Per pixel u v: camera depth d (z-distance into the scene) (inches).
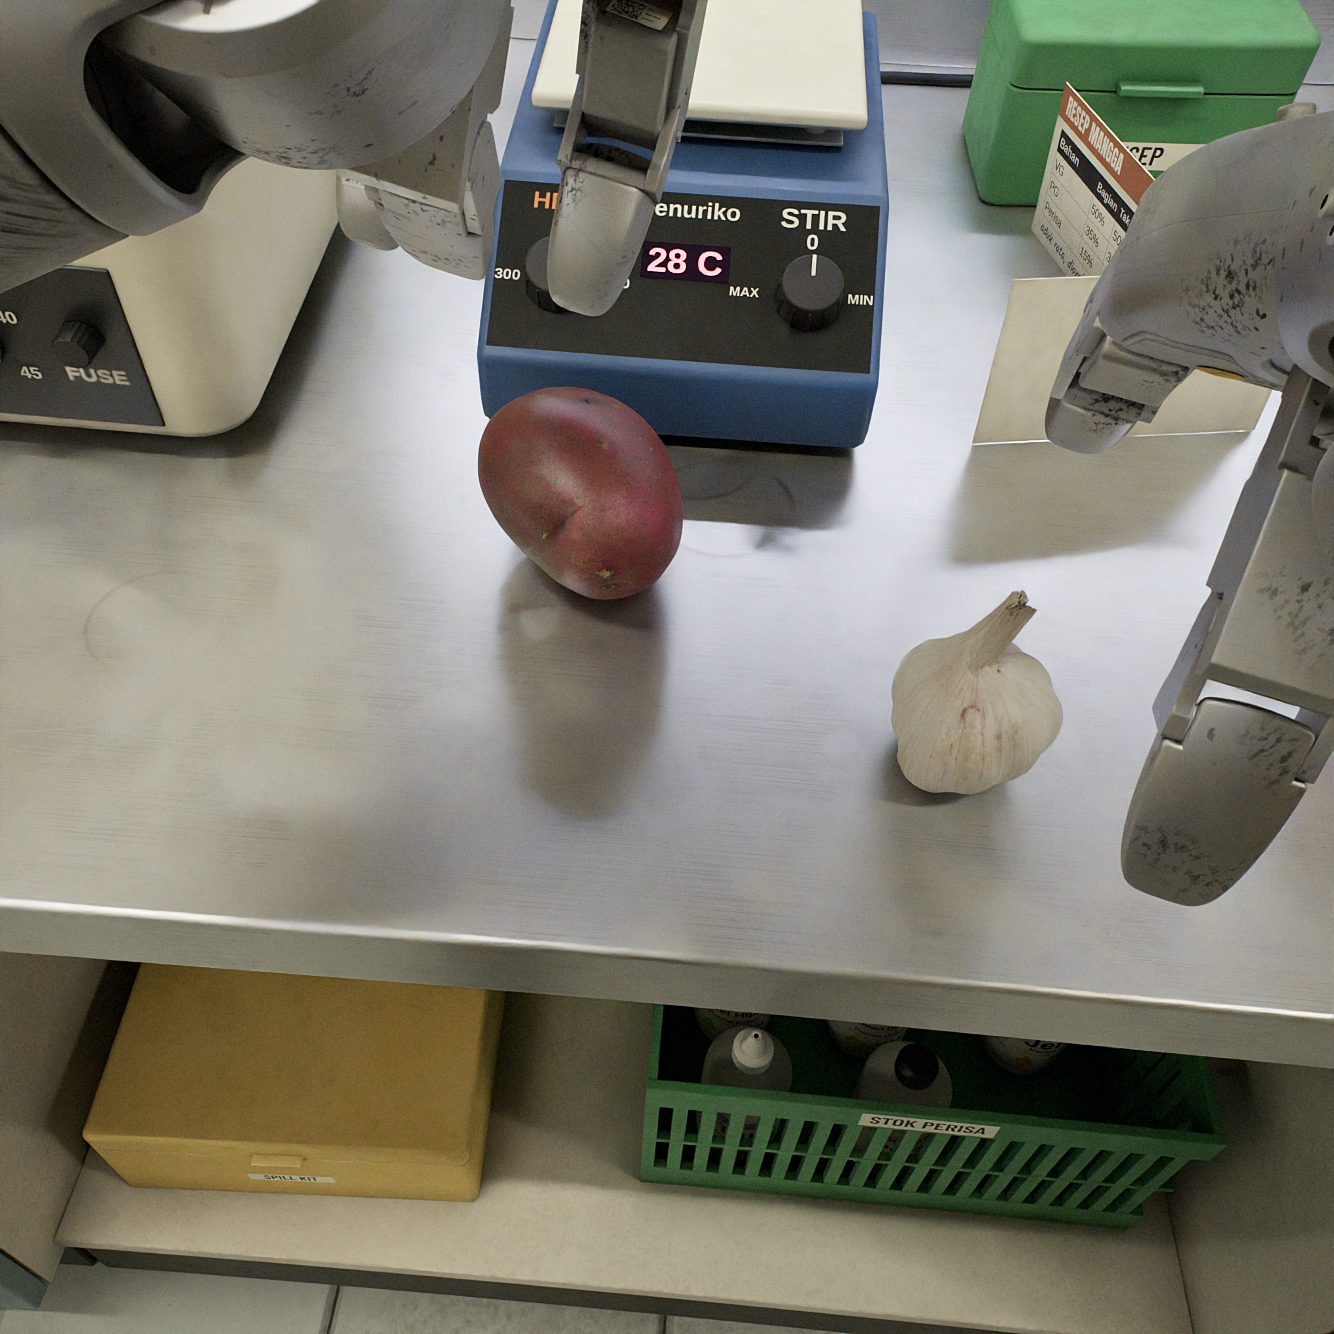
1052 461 20.66
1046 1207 40.72
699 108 20.15
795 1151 38.72
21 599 18.01
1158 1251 41.45
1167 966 14.86
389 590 18.37
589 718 16.95
